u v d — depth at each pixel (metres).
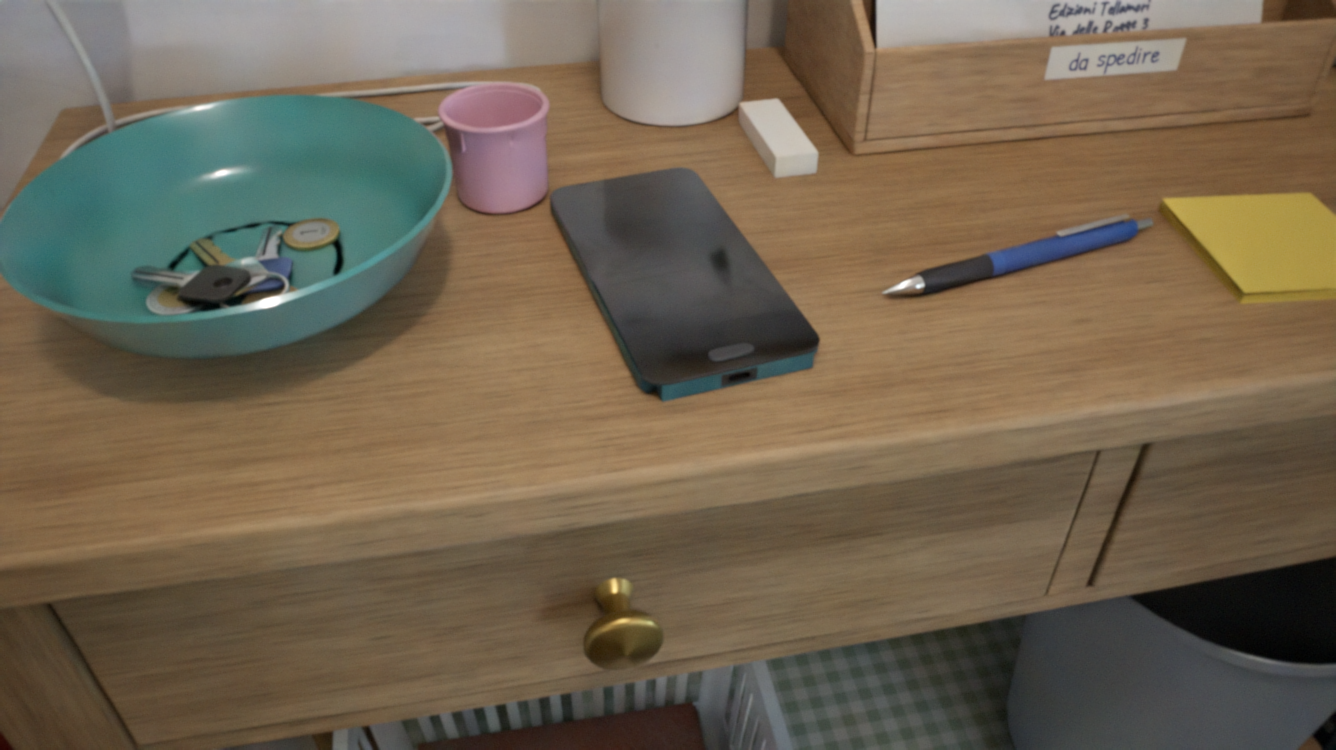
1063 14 0.525
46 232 0.397
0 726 0.388
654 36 0.514
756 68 0.605
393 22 0.591
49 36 0.557
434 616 0.400
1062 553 0.461
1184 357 0.396
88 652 0.376
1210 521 0.465
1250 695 0.684
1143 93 0.530
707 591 0.423
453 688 0.432
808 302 0.424
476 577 0.391
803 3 0.565
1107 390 0.381
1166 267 0.445
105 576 0.329
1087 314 0.418
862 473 0.369
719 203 0.468
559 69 0.604
